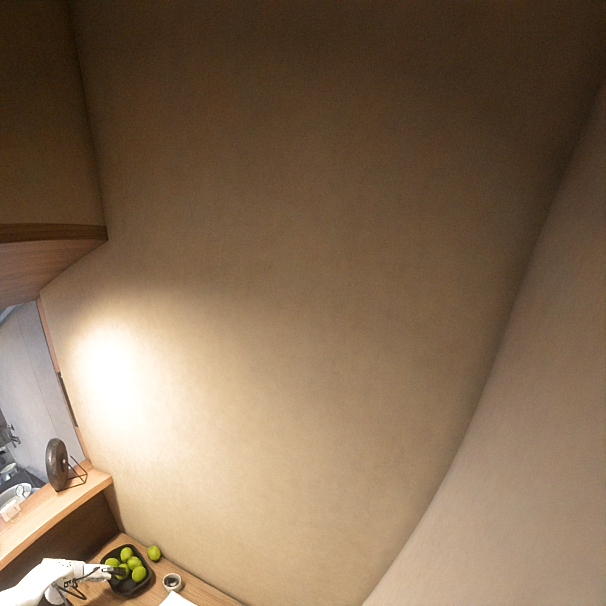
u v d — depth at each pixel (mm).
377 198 102
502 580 105
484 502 157
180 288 316
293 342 303
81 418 795
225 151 112
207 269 271
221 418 482
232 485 595
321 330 268
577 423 52
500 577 109
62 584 648
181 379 466
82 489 887
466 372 187
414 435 288
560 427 65
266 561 710
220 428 502
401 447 313
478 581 135
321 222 152
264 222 180
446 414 238
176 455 640
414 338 203
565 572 55
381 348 239
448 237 96
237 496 610
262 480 531
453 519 222
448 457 271
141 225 236
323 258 189
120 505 1070
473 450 202
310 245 183
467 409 214
